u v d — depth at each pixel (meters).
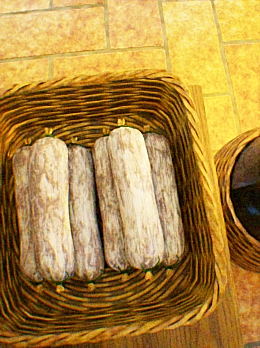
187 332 0.490
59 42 1.099
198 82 1.100
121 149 0.481
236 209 0.718
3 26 1.100
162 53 1.120
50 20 1.121
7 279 0.465
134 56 1.107
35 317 0.456
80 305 0.482
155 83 0.527
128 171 0.472
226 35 1.163
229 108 1.082
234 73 1.121
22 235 0.470
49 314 0.470
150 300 0.493
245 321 0.897
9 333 0.389
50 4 1.143
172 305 0.473
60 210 0.455
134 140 0.488
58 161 0.472
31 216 0.455
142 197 0.466
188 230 0.527
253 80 1.120
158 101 0.561
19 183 0.488
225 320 0.500
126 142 0.484
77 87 0.514
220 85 1.104
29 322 0.442
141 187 0.470
